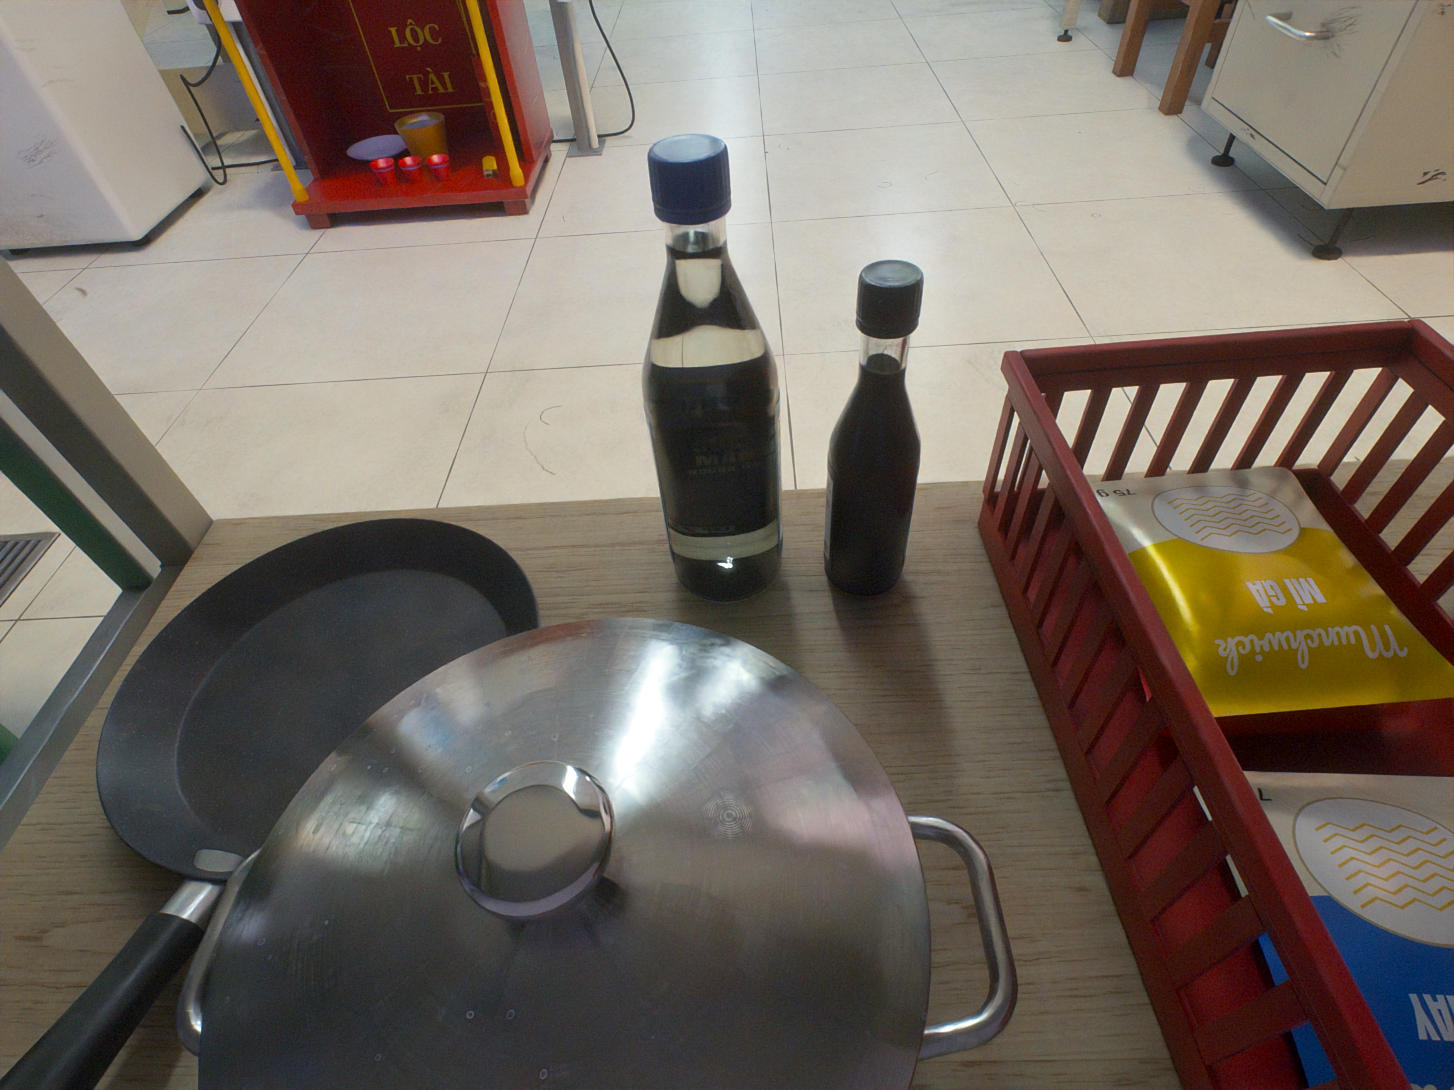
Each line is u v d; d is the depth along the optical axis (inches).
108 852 14.31
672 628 11.34
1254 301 40.03
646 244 49.06
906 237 47.39
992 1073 11.13
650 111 66.22
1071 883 12.83
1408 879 11.38
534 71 55.42
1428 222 44.44
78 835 14.58
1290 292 40.39
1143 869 12.79
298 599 18.07
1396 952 10.71
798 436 34.95
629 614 17.36
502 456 35.37
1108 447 33.08
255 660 16.92
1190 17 54.03
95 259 53.03
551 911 7.14
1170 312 39.84
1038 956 12.12
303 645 17.12
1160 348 15.01
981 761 14.41
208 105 62.10
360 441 36.86
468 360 41.12
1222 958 9.68
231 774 15.03
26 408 16.41
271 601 17.84
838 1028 7.54
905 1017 7.79
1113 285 42.01
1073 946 12.19
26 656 29.07
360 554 18.44
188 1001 9.52
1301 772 13.74
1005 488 16.24
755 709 9.95
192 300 47.93
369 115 58.40
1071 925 12.39
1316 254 42.57
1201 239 44.82
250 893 9.06
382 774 9.57
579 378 39.27
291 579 18.05
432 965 7.74
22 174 49.07
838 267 45.38
